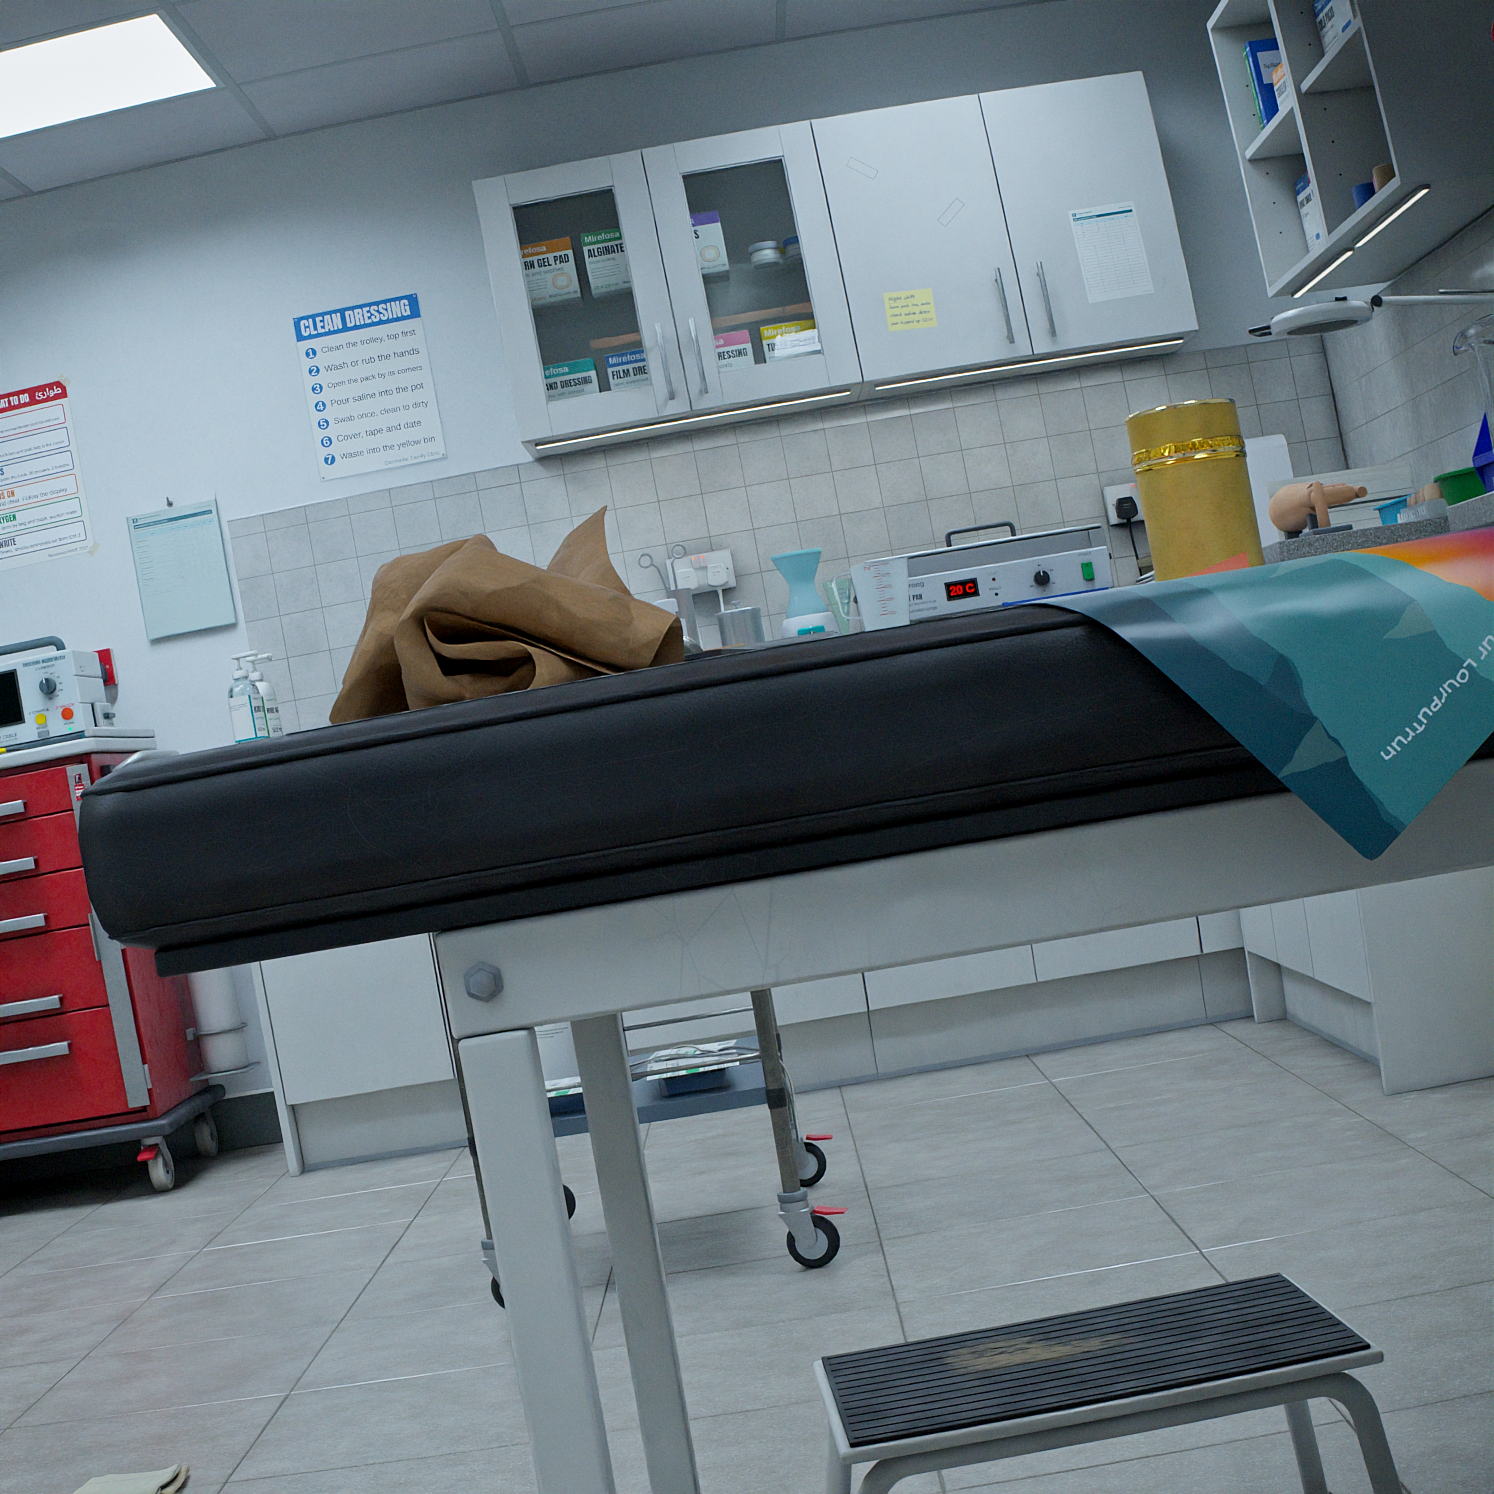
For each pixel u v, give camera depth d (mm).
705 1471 2421
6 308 5525
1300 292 4499
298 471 5479
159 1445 2921
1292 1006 4627
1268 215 4554
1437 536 980
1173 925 4769
